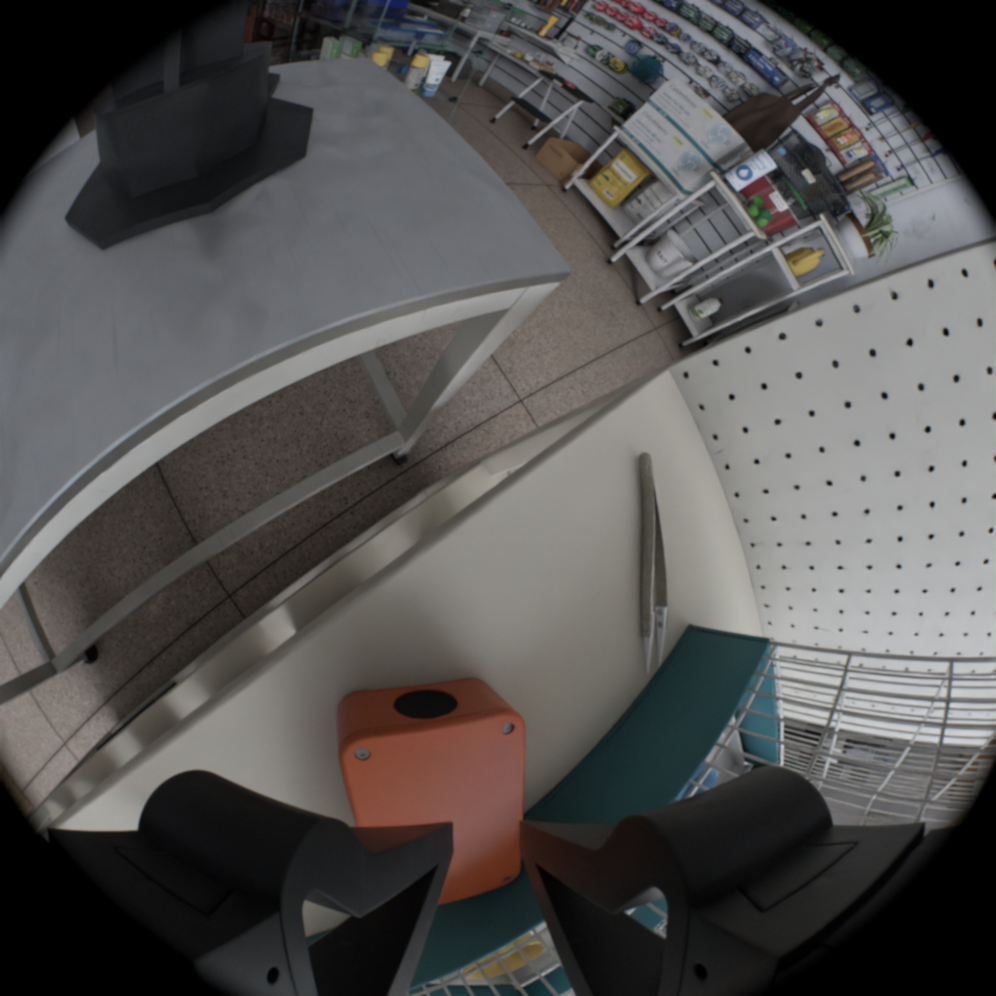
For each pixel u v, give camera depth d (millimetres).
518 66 997
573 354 1156
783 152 457
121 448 93
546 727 138
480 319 281
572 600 151
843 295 89
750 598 238
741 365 164
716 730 114
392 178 158
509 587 138
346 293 143
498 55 952
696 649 168
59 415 67
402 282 157
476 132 1132
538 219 1193
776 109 406
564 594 149
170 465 582
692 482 203
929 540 90
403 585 119
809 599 195
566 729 143
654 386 196
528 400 1044
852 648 166
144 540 531
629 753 133
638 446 181
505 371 1019
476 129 1137
